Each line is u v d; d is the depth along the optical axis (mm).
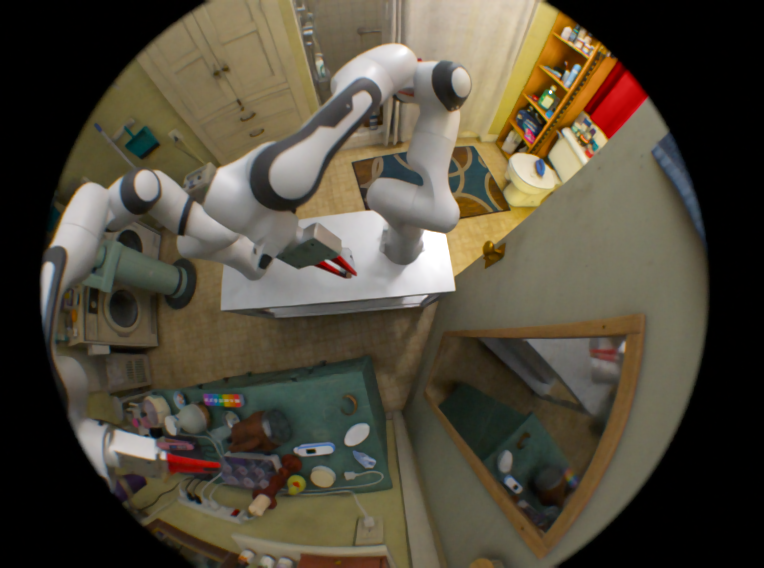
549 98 928
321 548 220
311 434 598
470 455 392
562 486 139
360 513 446
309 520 413
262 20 447
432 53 900
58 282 80
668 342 86
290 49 698
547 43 556
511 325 488
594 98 656
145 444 153
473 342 679
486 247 673
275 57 719
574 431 179
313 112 1244
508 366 428
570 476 139
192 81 614
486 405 448
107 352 838
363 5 799
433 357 1126
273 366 1431
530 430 268
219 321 1504
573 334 256
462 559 179
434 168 467
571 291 299
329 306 1357
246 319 1503
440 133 419
